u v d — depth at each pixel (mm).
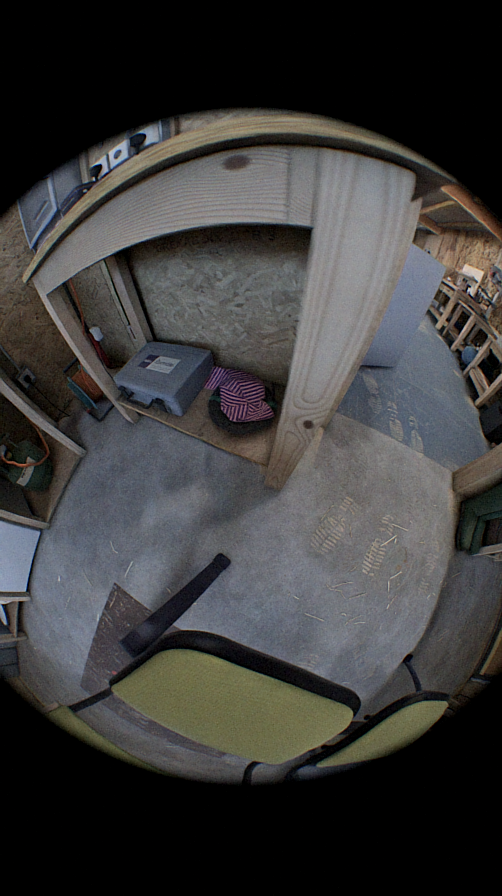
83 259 134
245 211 81
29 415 427
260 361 683
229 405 651
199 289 488
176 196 65
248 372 761
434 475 724
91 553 584
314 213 68
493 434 739
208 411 623
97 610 462
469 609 307
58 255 110
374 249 74
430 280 430
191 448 810
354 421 867
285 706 114
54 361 731
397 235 52
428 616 396
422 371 1107
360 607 497
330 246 90
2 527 309
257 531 660
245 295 465
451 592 418
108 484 732
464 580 423
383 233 57
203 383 684
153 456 794
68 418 916
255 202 70
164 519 675
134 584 548
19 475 474
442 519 615
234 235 297
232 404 655
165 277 466
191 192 62
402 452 789
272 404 611
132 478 747
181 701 105
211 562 581
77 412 933
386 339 847
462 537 503
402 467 753
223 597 549
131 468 768
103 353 997
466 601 348
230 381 654
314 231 83
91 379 742
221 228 282
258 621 505
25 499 653
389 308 654
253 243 309
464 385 1111
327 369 207
